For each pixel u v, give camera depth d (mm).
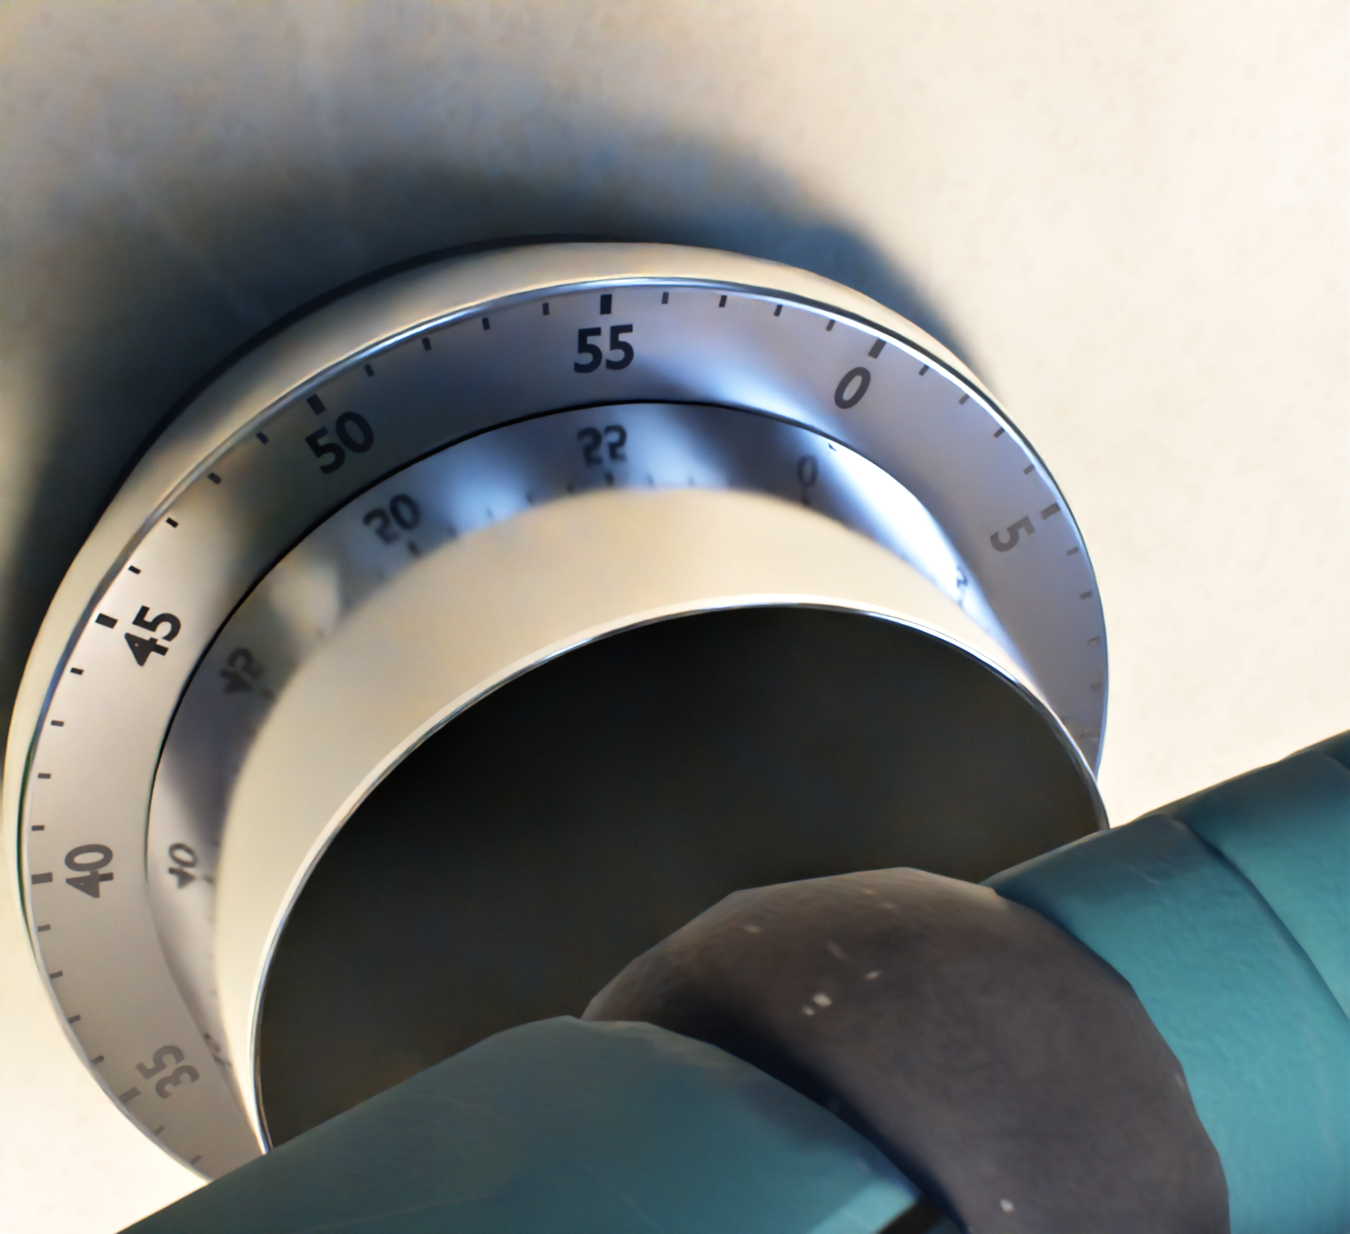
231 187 214
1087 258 236
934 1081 82
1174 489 248
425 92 215
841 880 88
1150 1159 83
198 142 212
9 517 220
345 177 216
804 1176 77
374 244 219
